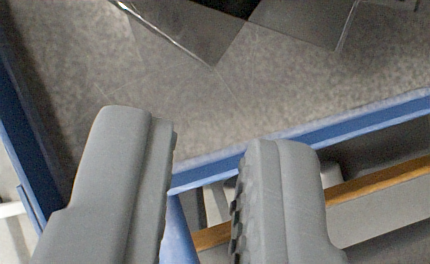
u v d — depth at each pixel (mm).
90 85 247
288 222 65
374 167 1057
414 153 1073
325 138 254
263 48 264
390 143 1054
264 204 67
